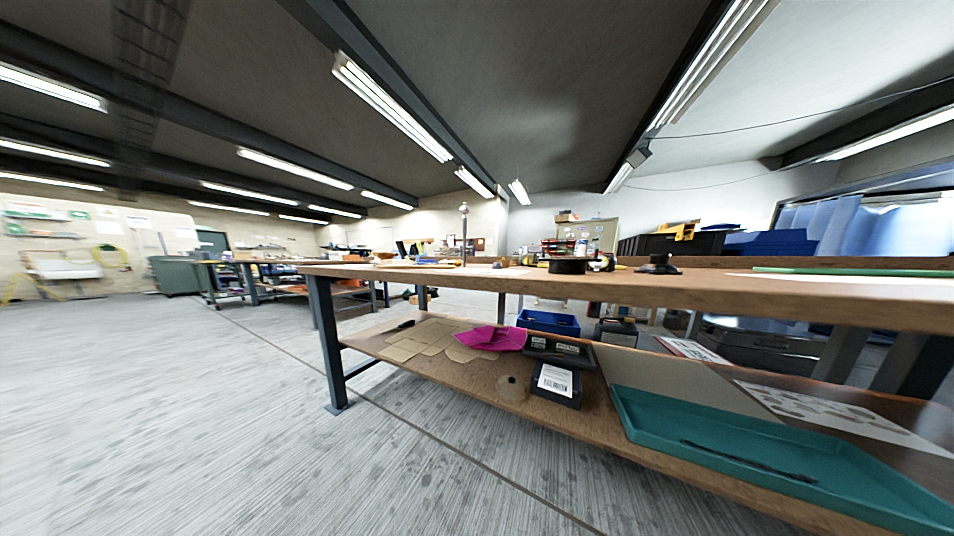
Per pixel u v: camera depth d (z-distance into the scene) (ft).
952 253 4.647
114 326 5.994
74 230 10.234
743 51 5.237
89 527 1.547
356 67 4.682
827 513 0.883
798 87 6.325
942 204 5.190
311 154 10.517
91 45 5.162
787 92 6.516
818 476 1.028
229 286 12.086
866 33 4.808
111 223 11.051
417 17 4.529
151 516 1.614
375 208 21.519
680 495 1.773
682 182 12.414
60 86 5.192
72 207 10.136
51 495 1.752
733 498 0.960
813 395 1.650
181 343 4.839
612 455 2.131
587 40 4.990
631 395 1.577
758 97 6.723
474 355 2.289
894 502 0.919
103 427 2.452
